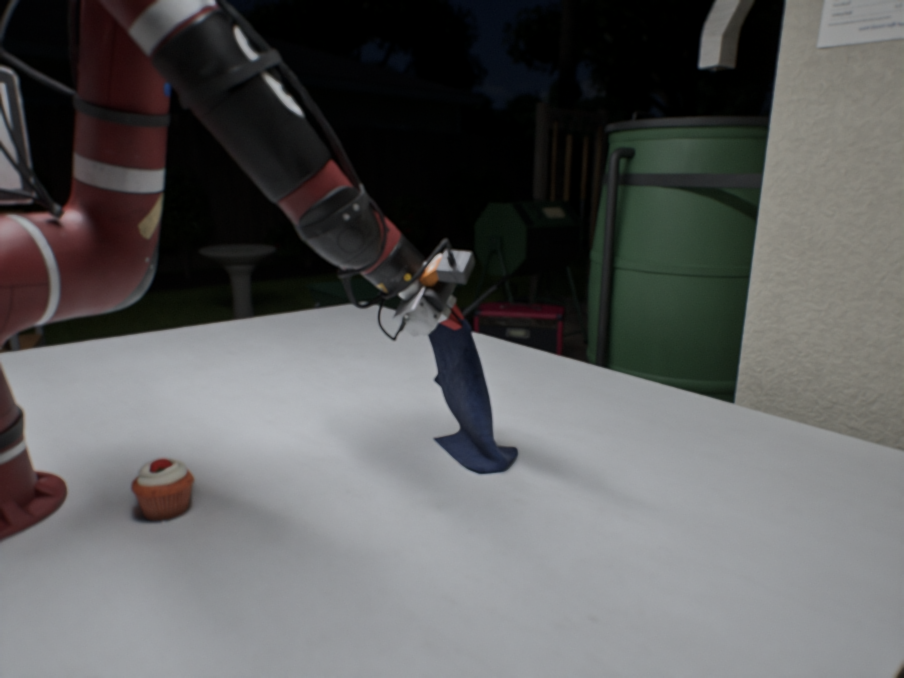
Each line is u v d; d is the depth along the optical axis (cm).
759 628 63.1
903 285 112.7
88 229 79.9
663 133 153.3
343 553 75.0
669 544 77.5
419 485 91.6
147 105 79.4
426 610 65.3
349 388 133.0
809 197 121.9
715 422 116.4
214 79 63.6
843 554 75.7
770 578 71.1
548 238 406.8
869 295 116.9
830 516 84.3
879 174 112.7
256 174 69.7
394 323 192.0
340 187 72.3
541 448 104.5
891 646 60.9
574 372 145.4
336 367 147.5
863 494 90.3
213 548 75.7
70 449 102.4
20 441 82.3
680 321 157.9
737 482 93.5
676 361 161.1
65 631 61.8
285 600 66.6
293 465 97.6
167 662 58.0
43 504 83.4
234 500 86.9
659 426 114.3
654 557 74.8
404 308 93.1
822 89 117.2
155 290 626.9
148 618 63.7
